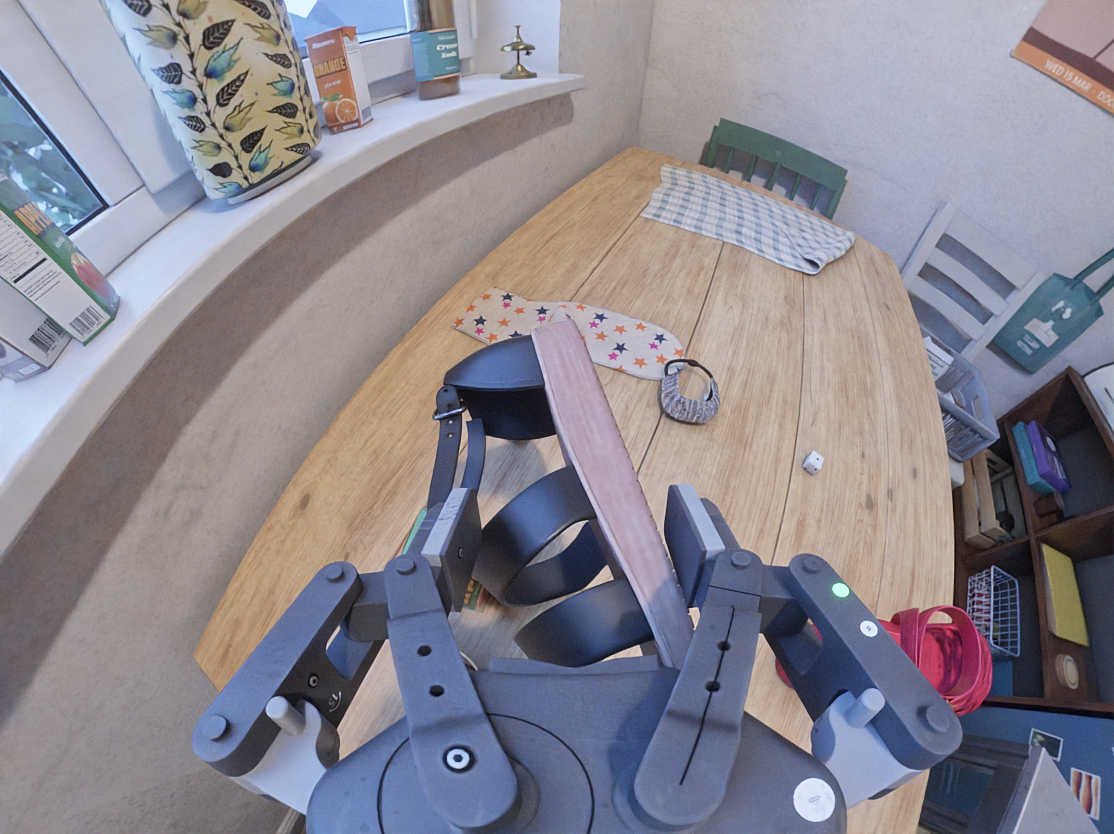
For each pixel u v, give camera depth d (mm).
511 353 171
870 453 366
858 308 517
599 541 157
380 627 78
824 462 359
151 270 158
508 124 434
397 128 257
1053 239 394
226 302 215
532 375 162
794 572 74
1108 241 294
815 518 326
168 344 175
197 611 244
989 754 189
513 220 591
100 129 109
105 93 94
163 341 149
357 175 246
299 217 217
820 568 71
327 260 303
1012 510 787
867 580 287
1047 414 641
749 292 501
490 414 217
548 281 487
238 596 258
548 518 122
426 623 61
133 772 143
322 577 75
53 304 89
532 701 51
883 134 539
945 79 348
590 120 634
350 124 274
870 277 587
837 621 57
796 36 468
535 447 361
